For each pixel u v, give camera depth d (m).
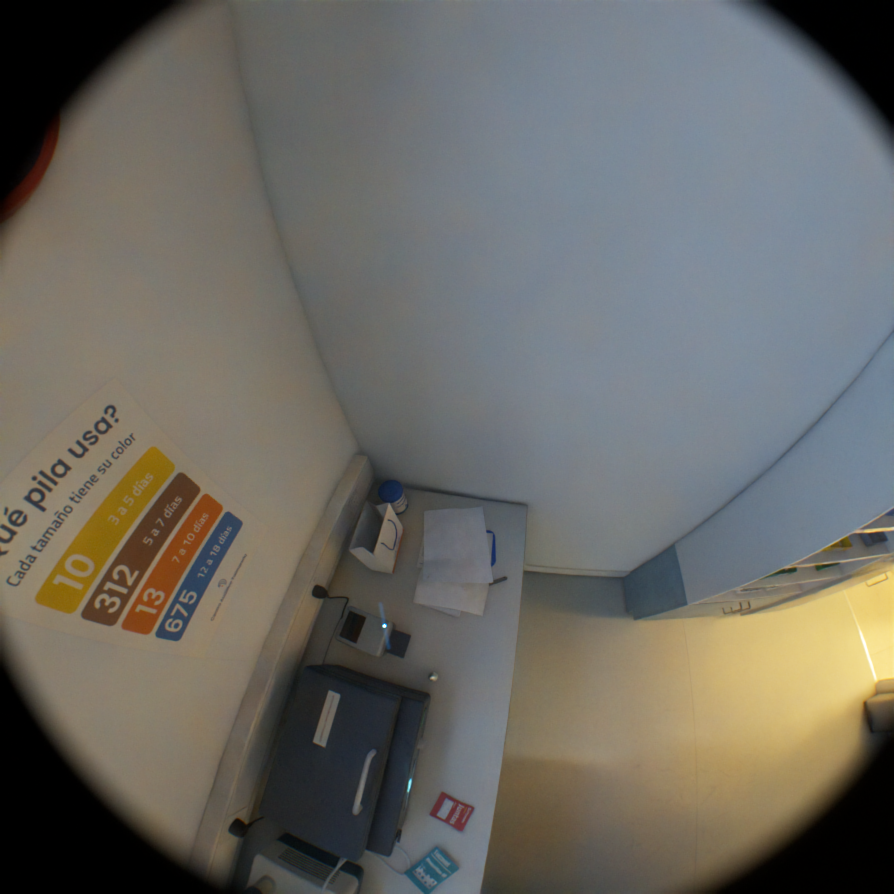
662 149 0.228
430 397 0.668
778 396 0.444
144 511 0.234
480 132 0.266
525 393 0.609
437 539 0.845
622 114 0.210
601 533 1.070
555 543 1.211
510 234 0.374
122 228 0.149
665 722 0.850
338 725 0.355
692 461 0.661
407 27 0.157
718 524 0.806
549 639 1.271
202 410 0.329
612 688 1.036
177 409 0.285
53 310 0.105
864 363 0.300
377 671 0.563
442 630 0.653
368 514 0.761
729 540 0.730
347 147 0.289
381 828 0.234
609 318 0.443
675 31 0.108
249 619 0.413
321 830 0.198
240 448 0.415
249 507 0.441
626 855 0.402
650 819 0.508
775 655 0.919
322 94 0.224
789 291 0.293
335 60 0.186
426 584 0.708
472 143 0.279
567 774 0.751
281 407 0.516
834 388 0.372
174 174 0.179
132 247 0.169
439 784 0.366
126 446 0.210
